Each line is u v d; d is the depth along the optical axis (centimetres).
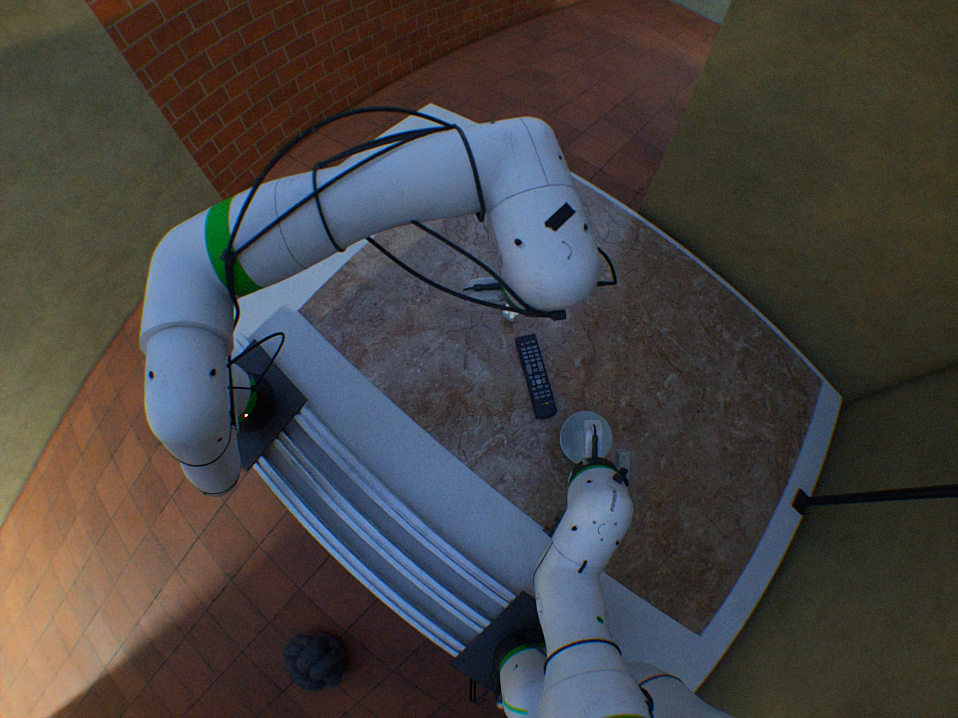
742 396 91.1
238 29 141.3
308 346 97.8
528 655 57.6
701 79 64.0
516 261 38.8
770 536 77.4
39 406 153.6
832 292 76.3
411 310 100.5
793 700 43.4
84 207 131.8
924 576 35.7
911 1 21.9
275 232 35.5
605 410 91.1
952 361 51.5
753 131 64.6
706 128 74.1
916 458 52.8
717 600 72.6
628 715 23.5
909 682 26.3
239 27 140.8
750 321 98.9
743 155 71.9
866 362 78.2
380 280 103.7
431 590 74.2
